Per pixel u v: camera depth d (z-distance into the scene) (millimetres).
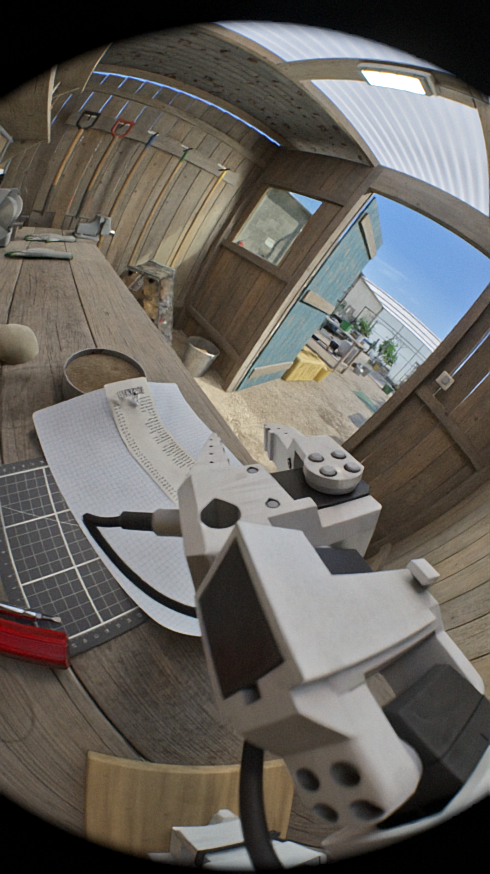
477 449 1053
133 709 107
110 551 90
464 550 715
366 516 76
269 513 71
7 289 310
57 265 477
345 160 1014
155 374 379
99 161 789
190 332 2486
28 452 193
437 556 859
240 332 2051
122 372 306
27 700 67
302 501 76
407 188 821
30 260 429
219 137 980
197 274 2178
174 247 1808
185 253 1921
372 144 697
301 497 84
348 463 86
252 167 1373
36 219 831
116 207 1206
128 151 829
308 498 77
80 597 146
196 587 70
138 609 165
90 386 261
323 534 71
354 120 516
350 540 73
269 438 150
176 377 403
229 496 79
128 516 89
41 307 335
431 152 446
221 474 91
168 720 111
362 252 1709
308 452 97
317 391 3548
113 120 506
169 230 1634
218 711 132
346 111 453
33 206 784
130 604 164
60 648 99
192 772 73
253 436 1980
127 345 392
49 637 100
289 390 2994
